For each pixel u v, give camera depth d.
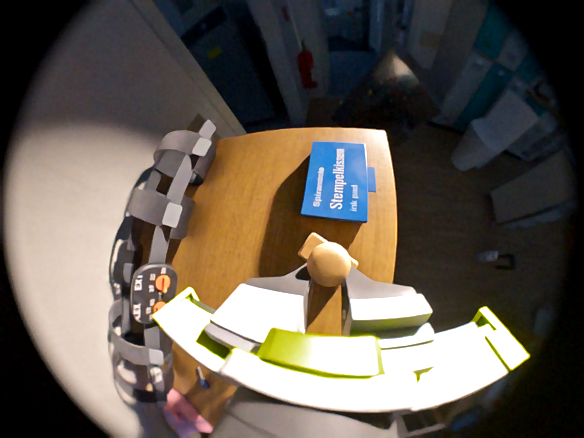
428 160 0.923
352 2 1.555
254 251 0.167
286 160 0.201
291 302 0.054
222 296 0.157
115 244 0.142
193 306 0.057
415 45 0.531
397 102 0.550
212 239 0.192
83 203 0.083
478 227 0.584
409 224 0.839
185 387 0.102
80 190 0.076
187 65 0.198
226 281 0.163
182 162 0.151
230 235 0.185
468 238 0.608
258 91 1.131
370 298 0.051
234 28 0.513
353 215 0.135
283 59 0.748
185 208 0.176
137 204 0.117
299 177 0.185
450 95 0.566
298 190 0.179
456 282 0.553
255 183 0.202
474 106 0.473
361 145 0.158
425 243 0.753
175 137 0.152
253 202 0.192
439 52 0.434
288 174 0.191
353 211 0.136
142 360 0.061
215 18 0.405
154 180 0.199
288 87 1.006
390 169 0.153
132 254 0.158
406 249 0.792
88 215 0.092
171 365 0.105
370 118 0.807
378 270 0.122
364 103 0.727
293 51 0.821
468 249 0.584
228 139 0.268
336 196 0.146
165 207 0.134
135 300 0.080
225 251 0.179
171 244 0.219
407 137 0.638
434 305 0.571
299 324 0.050
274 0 0.349
